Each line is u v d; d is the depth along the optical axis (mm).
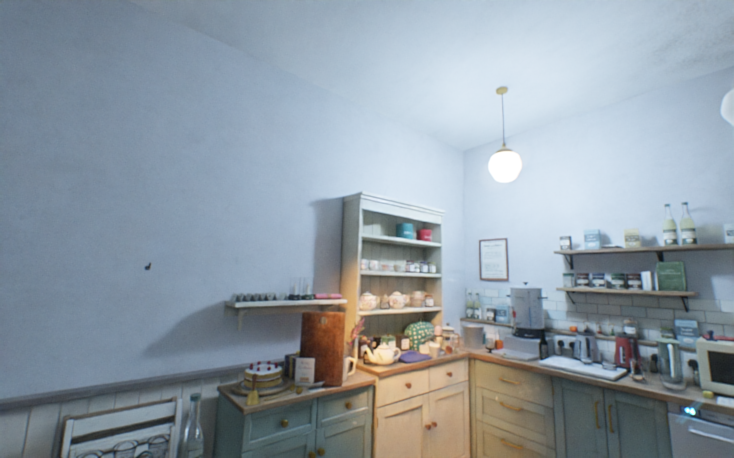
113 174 1710
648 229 2479
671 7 1791
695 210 2299
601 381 2025
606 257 2657
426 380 2375
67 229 1574
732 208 2167
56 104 1595
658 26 1925
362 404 1991
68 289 1554
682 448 1728
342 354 1899
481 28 1975
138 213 1761
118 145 1736
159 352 1756
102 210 1665
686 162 2366
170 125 1905
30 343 1456
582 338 2443
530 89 2589
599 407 2035
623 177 2640
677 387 1920
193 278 1898
